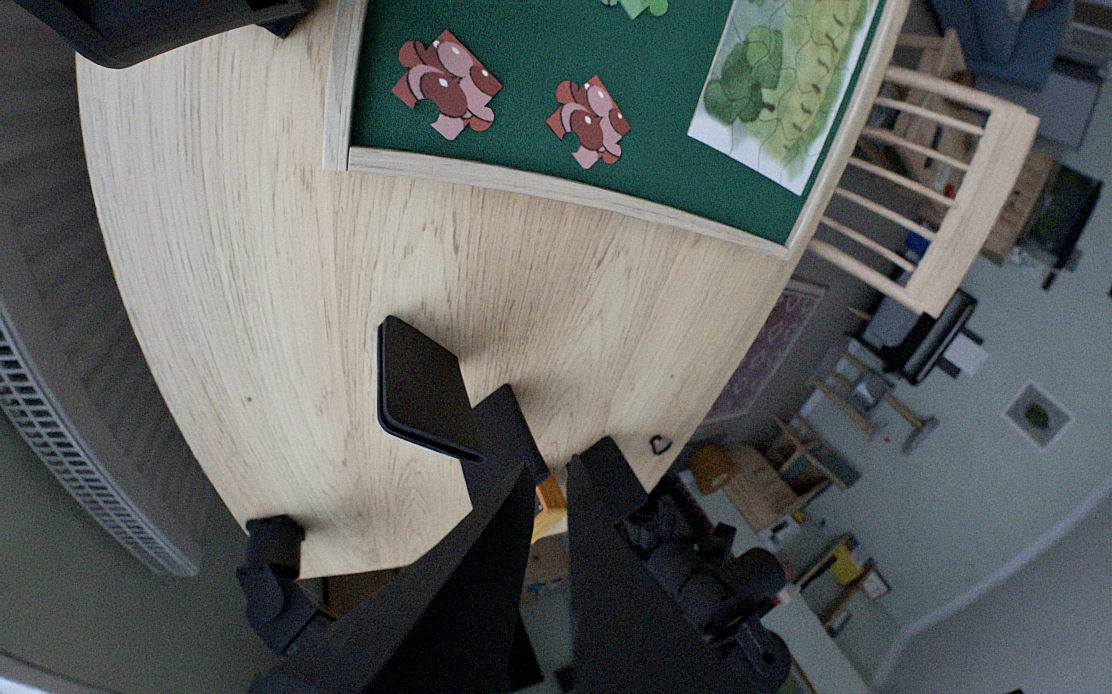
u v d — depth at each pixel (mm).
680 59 165
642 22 146
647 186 211
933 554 1959
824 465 2507
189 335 182
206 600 441
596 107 167
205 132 127
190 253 156
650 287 326
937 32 1008
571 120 167
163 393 192
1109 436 904
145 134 110
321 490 320
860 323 2641
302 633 232
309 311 214
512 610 78
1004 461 1576
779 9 156
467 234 230
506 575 79
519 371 326
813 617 1811
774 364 2263
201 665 354
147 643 255
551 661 1670
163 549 286
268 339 211
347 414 278
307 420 264
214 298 178
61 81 110
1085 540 840
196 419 216
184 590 384
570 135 174
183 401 203
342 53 107
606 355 360
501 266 255
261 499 294
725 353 454
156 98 103
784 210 271
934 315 434
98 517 219
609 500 405
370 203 192
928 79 354
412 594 56
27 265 119
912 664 1535
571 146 178
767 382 2397
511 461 275
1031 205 1186
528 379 337
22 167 99
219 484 261
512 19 128
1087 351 1075
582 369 359
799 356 2402
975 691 825
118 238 128
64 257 159
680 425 530
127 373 258
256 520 304
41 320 138
